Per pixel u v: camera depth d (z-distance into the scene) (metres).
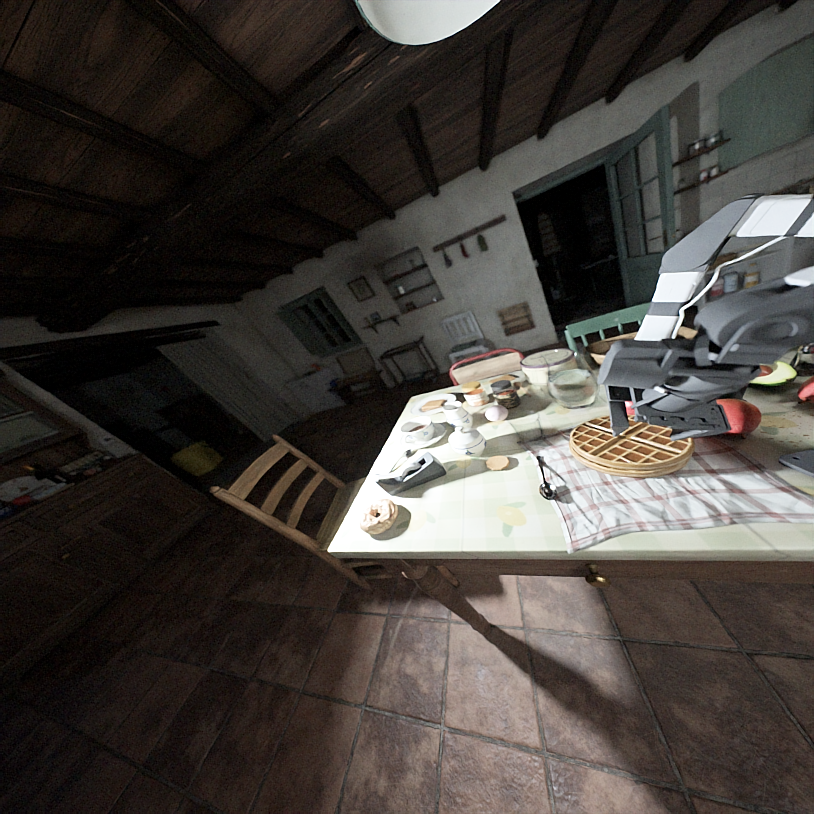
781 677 0.571
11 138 0.889
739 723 0.539
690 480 0.393
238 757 0.759
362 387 4.270
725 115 1.982
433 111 1.515
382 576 0.998
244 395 3.579
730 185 2.229
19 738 1.036
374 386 3.652
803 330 0.204
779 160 2.102
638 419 0.352
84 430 2.057
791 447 0.386
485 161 2.251
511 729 0.634
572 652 0.718
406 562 0.557
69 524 1.553
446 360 3.708
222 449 4.252
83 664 1.260
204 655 1.085
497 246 2.788
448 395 1.042
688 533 0.331
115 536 1.692
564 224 6.689
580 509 0.411
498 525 0.437
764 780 0.480
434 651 0.828
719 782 0.492
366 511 0.557
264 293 3.574
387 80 0.983
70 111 0.837
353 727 0.733
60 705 1.105
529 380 0.906
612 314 1.054
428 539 0.460
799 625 0.627
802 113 1.791
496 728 0.643
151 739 0.876
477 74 1.368
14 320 1.962
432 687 0.752
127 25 0.733
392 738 0.688
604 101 2.076
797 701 0.539
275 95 1.082
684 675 0.618
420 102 1.411
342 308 3.509
